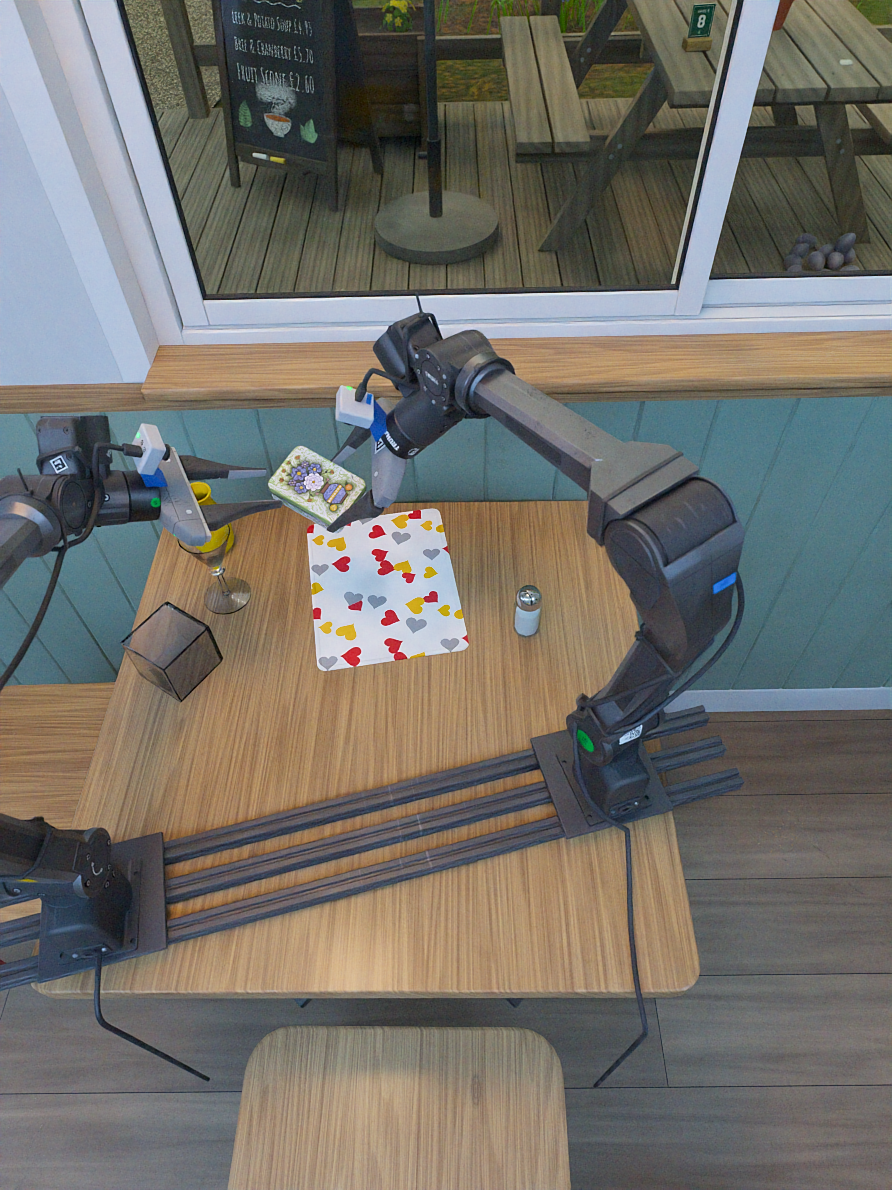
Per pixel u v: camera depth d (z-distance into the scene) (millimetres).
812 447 1212
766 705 1822
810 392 1128
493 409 682
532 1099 992
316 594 1119
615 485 584
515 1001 1449
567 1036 1436
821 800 1704
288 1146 967
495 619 1089
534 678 1029
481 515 1211
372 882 850
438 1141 967
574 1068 1405
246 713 1005
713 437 1195
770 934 1538
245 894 865
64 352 1075
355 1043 1034
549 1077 1006
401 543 1176
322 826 911
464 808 900
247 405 1139
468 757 961
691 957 816
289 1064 1021
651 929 834
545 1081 1004
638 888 860
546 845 892
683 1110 1363
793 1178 1302
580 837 897
